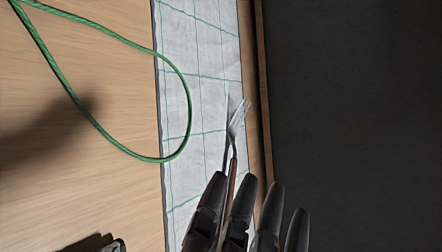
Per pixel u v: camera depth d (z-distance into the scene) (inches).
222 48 15.32
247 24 18.41
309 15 18.99
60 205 7.57
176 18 12.08
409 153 18.82
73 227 7.83
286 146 19.15
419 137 18.78
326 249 19.11
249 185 7.07
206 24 14.08
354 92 18.92
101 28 8.80
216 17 14.96
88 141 8.32
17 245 6.82
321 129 19.04
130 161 9.56
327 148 19.04
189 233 5.76
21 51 7.07
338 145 19.00
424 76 18.73
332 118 19.00
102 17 9.00
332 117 19.00
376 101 18.87
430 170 18.78
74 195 7.89
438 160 18.75
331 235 19.09
